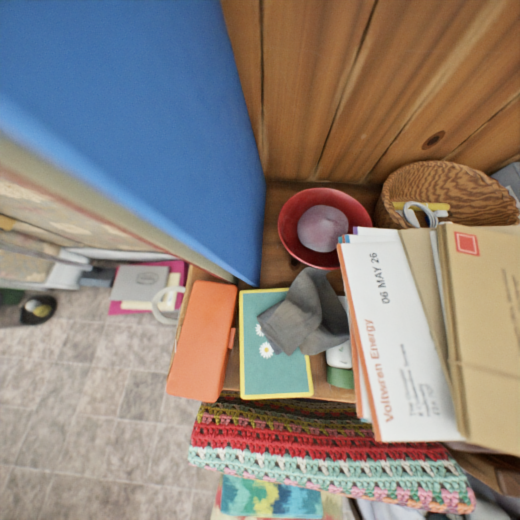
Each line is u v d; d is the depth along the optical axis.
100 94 0.062
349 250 0.225
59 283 1.118
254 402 0.322
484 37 0.179
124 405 0.994
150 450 0.923
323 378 0.263
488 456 0.267
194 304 0.267
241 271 0.213
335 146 0.304
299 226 0.292
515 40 0.180
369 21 0.177
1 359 1.097
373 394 0.172
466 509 0.217
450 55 0.193
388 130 0.273
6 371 1.073
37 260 1.018
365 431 0.273
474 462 0.263
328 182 0.387
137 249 1.088
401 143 0.291
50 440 0.951
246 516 0.489
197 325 0.257
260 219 0.325
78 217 0.723
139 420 0.968
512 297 0.178
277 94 0.238
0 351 1.113
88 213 0.100
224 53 0.170
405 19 0.172
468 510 0.217
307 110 0.254
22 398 1.022
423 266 0.210
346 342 0.257
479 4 0.161
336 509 0.490
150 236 0.128
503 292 0.180
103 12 0.063
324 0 0.165
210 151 0.142
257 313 0.260
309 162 0.340
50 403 1.009
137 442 0.936
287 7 0.170
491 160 0.308
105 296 1.212
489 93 0.221
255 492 0.499
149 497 0.862
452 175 0.311
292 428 0.266
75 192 0.085
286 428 0.265
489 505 0.373
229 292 0.272
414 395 0.171
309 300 0.257
